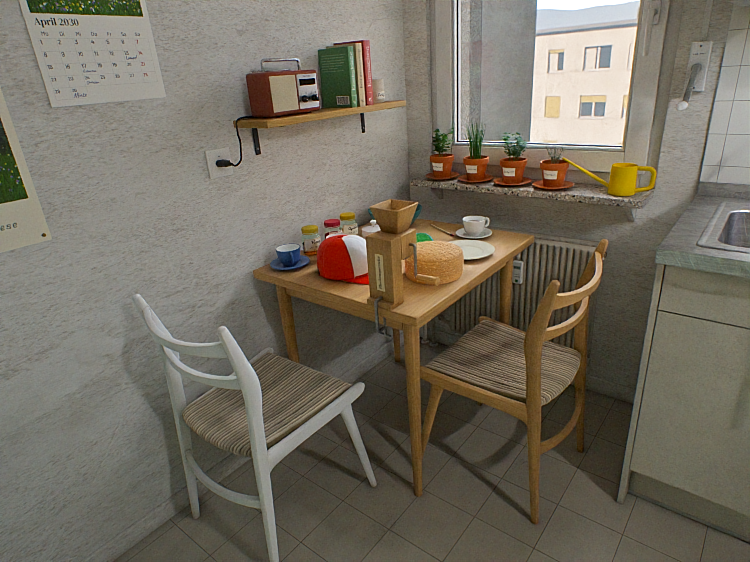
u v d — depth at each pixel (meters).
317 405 1.512
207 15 1.454
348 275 1.582
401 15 2.129
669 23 1.595
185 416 1.506
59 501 1.398
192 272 1.584
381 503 1.692
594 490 1.685
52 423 1.341
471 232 1.897
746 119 1.532
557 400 2.139
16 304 1.220
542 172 1.880
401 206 1.404
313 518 1.653
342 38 1.889
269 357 1.781
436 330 2.635
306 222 1.933
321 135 1.904
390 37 2.102
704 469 1.414
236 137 1.612
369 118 2.100
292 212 1.866
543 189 1.889
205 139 1.528
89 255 1.330
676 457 1.453
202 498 1.764
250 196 1.701
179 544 1.594
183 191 1.505
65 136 1.230
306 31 1.749
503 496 1.686
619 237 1.898
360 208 2.171
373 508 1.675
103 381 1.428
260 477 1.334
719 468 1.387
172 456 1.663
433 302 1.414
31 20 1.129
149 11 1.326
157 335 1.276
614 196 1.731
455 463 1.840
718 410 1.334
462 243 1.825
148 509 1.631
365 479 1.796
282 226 1.841
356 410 2.165
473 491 1.714
